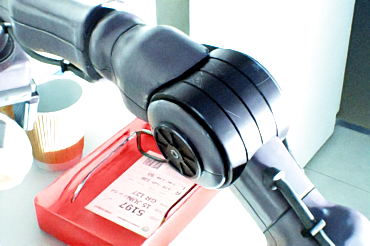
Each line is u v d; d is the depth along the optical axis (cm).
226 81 38.8
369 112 264.7
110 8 45.6
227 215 89.2
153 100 40.7
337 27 218.1
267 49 177.4
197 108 37.6
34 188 94.4
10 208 91.1
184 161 40.0
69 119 91.7
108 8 45.5
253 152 39.2
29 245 85.4
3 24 56.0
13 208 91.1
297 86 205.1
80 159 99.1
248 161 39.3
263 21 169.6
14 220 89.2
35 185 94.9
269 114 39.2
